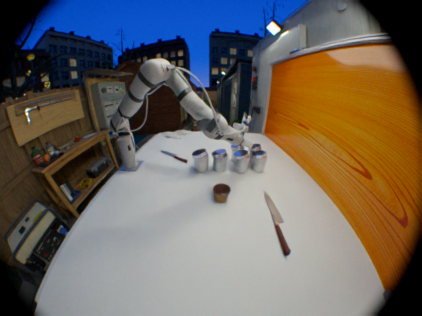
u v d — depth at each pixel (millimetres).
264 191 544
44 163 663
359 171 280
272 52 914
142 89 352
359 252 174
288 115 838
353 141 306
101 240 310
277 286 207
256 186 580
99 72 1289
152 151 944
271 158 835
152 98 3465
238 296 204
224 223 413
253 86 1758
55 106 806
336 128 402
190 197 527
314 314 97
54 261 168
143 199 507
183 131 1360
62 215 1025
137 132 4144
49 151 778
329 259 218
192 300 200
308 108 595
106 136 1534
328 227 323
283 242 306
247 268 270
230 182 612
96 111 1565
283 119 920
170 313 165
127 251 300
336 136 410
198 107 395
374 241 138
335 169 429
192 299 202
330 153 463
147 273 252
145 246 326
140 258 289
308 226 353
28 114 433
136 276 238
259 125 1624
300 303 143
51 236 514
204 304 191
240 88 3044
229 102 4218
